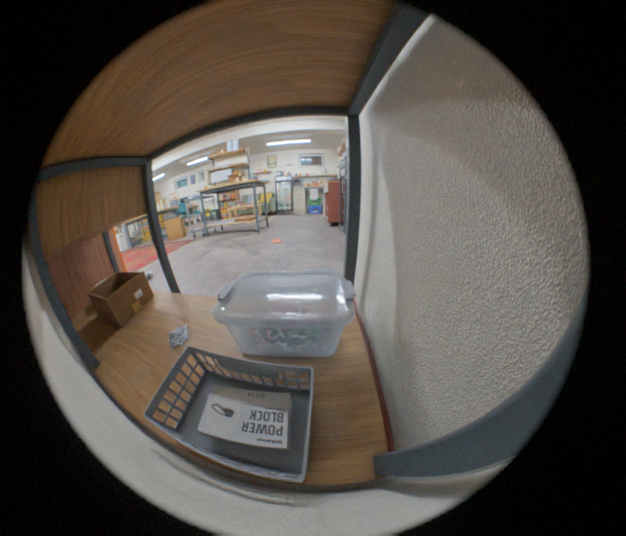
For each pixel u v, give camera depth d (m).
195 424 0.173
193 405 0.212
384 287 0.397
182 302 0.559
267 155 4.780
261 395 0.219
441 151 0.141
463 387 0.100
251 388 0.277
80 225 0.170
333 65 0.157
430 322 0.200
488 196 0.088
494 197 0.081
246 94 0.246
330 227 2.850
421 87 0.111
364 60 0.127
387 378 0.315
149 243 2.917
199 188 5.270
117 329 0.342
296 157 4.793
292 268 1.305
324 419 0.219
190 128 0.336
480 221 0.107
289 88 0.246
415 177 0.223
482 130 0.061
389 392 0.287
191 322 0.458
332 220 2.855
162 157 2.686
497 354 0.070
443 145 0.133
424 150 0.177
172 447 0.122
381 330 0.398
